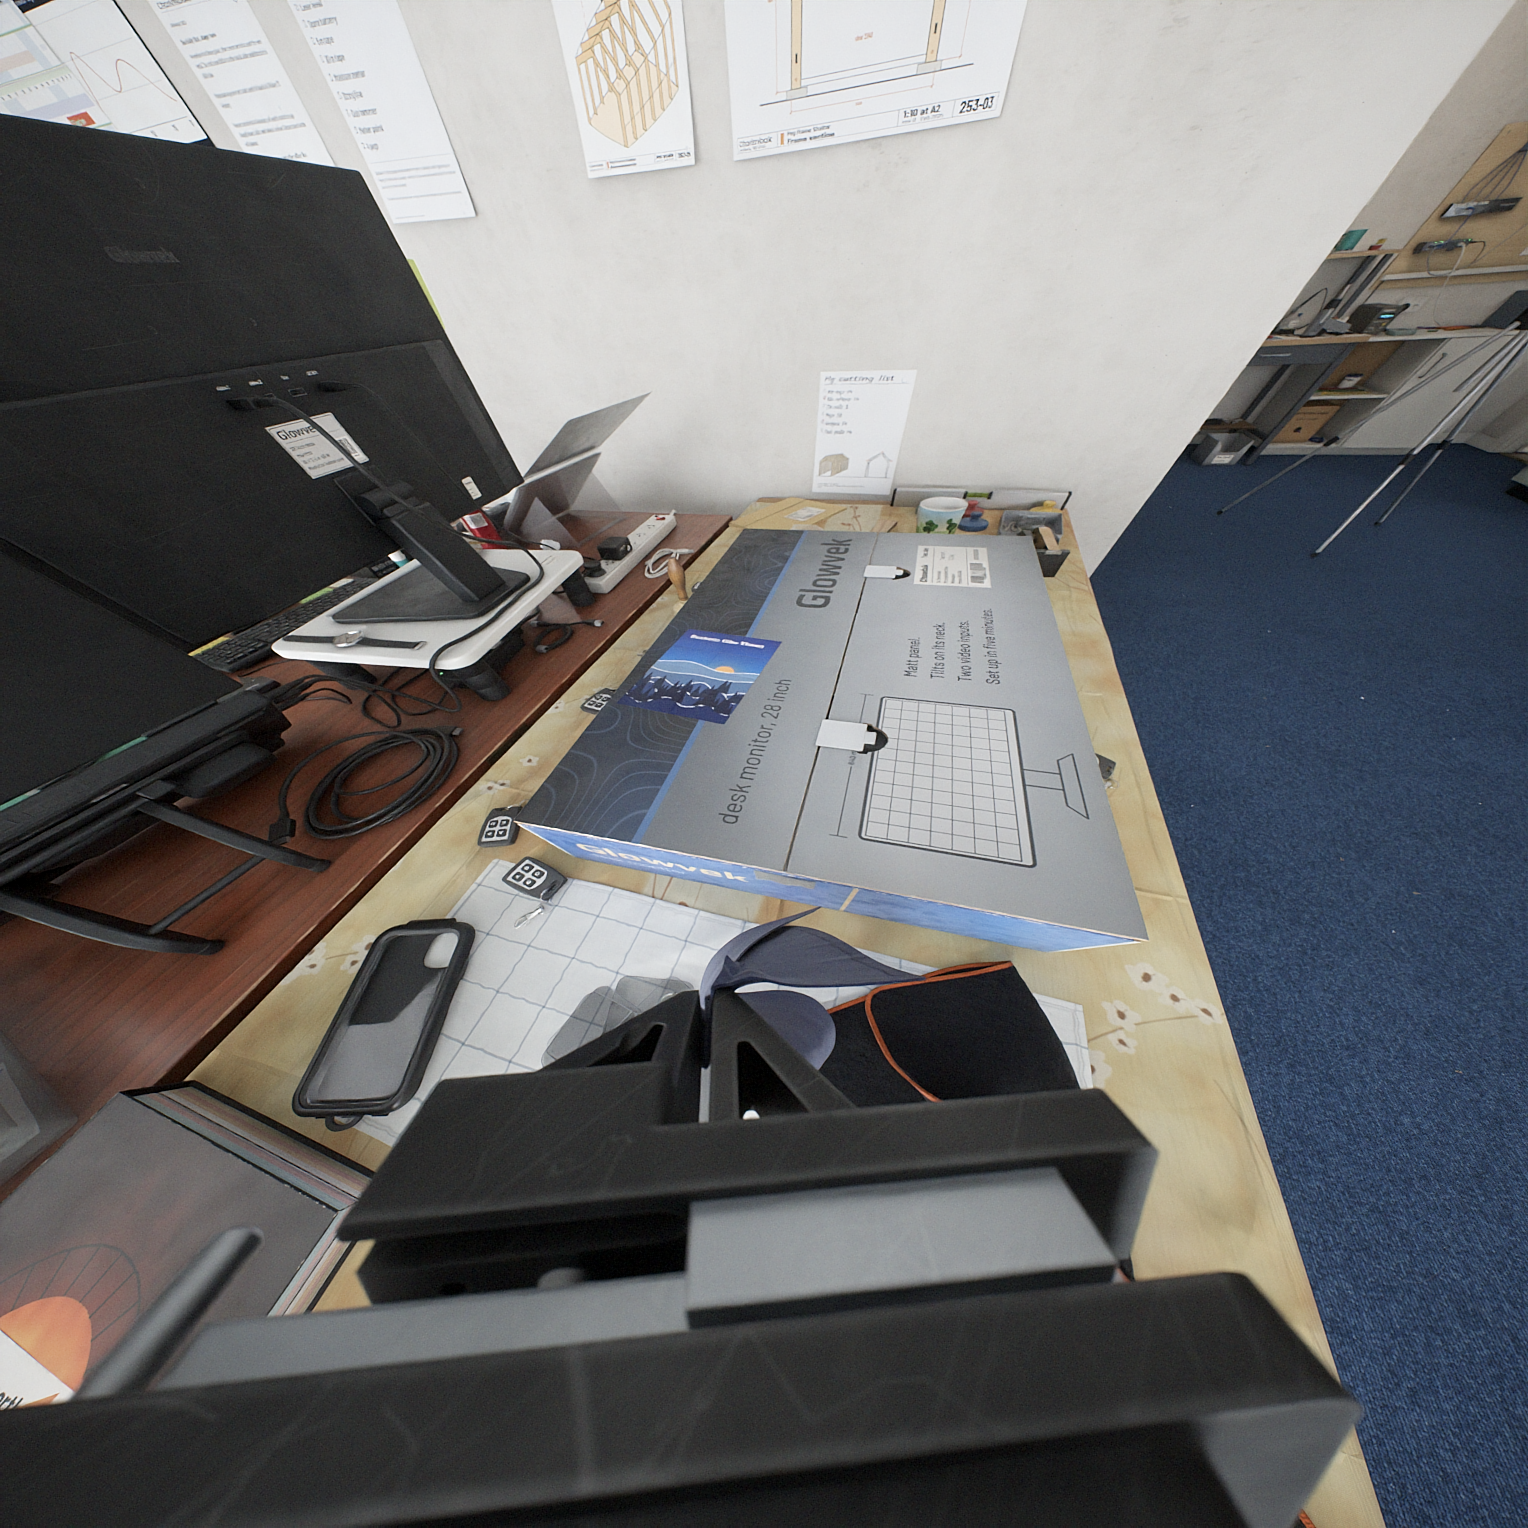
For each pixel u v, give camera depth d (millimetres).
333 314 499
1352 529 2297
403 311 564
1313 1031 864
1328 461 2997
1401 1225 690
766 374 1018
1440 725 1369
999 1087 313
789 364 991
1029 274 789
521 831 509
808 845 339
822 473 1176
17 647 306
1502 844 1097
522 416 1248
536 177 834
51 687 325
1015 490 1044
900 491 1097
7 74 887
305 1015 387
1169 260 738
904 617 552
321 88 803
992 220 747
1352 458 3008
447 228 931
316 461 493
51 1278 258
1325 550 2164
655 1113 54
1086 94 629
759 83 685
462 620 638
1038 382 913
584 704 644
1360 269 2549
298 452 477
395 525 549
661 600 866
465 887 464
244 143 891
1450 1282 650
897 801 362
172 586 418
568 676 701
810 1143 50
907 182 734
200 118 877
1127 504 1068
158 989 404
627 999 380
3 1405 228
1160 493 2794
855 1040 348
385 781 566
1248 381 3080
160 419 385
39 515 347
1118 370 868
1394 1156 741
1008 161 693
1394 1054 833
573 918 433
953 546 683
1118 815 474
